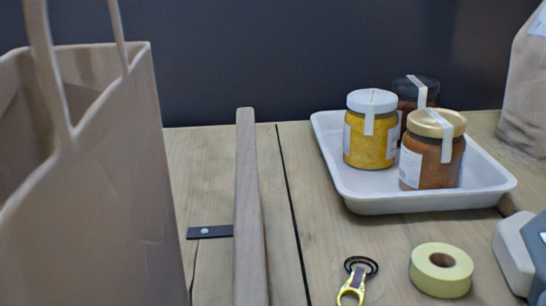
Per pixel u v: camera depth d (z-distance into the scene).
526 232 0.440
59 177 0.161
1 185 0.286
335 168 0.581
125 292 0.230
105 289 0.201
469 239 0.496
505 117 0.699
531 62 0.640
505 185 0.527
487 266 0.456
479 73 0.880
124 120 0.247
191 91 0.839
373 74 0.859
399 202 0.529
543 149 0.646
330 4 0.796
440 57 0.858
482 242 0.491
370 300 0.420
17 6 0.747
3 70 0.296
